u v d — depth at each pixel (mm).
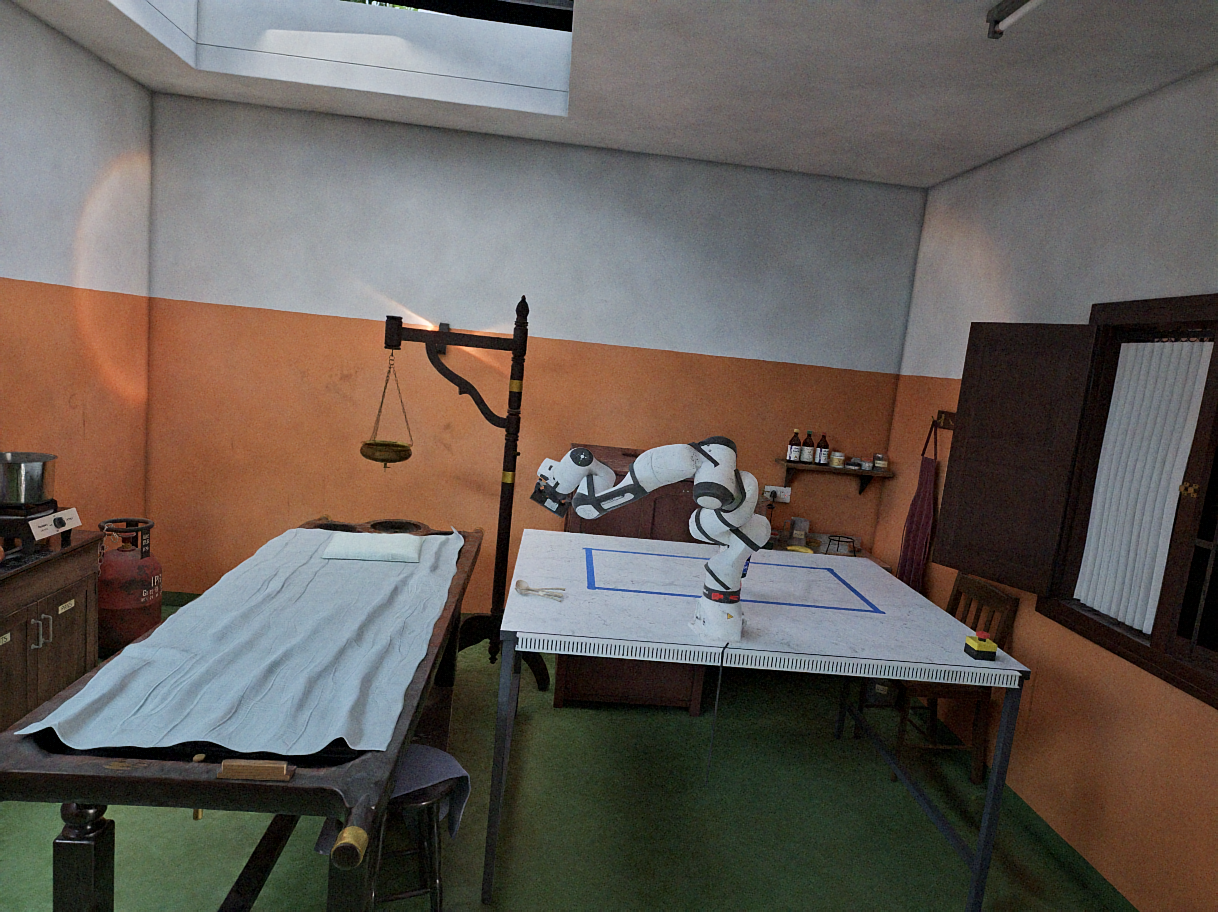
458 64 3768
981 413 3317
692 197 4425
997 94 2988
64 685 3140
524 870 2575
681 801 3074
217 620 2306
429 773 2221
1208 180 2539
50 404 3532
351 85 3748
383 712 1849
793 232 4494
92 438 3883
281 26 3687
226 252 4293
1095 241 3052
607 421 4583
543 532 3513
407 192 4312
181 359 4361
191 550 4525
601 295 4471
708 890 2569
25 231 3265
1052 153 3375
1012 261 3601
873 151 3890
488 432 4543
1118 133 2978
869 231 4524
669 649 2271
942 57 2706
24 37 3157
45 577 2949
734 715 3883
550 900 2447
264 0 3666
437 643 2308
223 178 4234
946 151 3768
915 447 4380
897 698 4300
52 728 1668
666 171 4393
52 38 3324
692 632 2405
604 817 2915
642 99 3465
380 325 4409
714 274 4499
